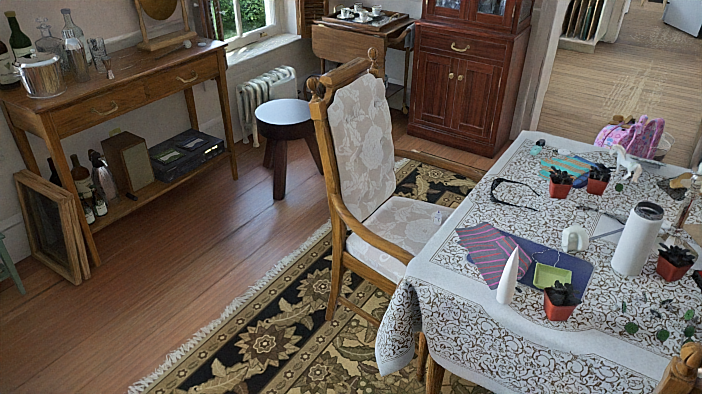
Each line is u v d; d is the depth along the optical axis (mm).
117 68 2334
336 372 1946
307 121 2792
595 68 4787
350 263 1890
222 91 2771
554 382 1179
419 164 3263
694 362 768
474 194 1610
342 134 1681
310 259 2491
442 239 1426
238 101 3349
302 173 3182
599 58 5026
